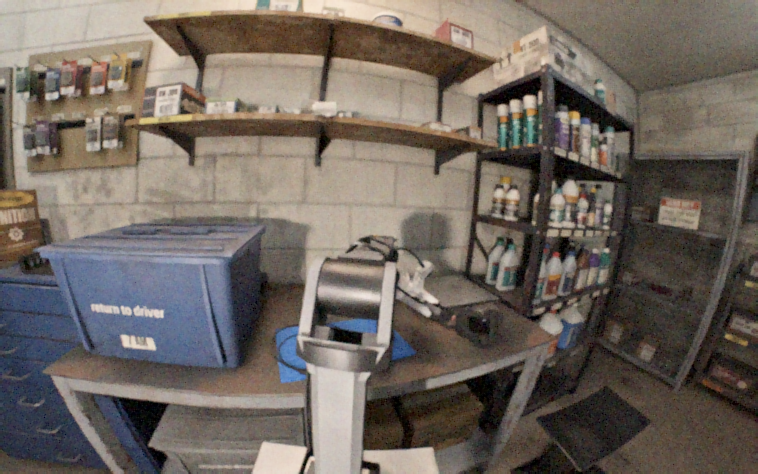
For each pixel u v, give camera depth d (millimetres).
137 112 702
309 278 222
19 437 343
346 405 177
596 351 1693
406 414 851
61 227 658
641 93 1616
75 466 455
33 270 391
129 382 337
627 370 1357
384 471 331
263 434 620
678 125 1330
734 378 737
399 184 1123
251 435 604
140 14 603
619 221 1663
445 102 1109
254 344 594
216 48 719
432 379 552
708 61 862
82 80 568
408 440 815
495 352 624
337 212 1068
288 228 1020
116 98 651
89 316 343
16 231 407
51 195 616
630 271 1540
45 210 613
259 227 710
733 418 642
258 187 952
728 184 996
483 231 1305
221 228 655
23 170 537
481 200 1266
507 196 1044
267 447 348
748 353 791
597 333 1201
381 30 707
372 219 1118
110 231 489
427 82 1065
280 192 983
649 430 802
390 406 858
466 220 1261
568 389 1223
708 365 992
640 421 588
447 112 1121
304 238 1047
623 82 1563
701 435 642
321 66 922
